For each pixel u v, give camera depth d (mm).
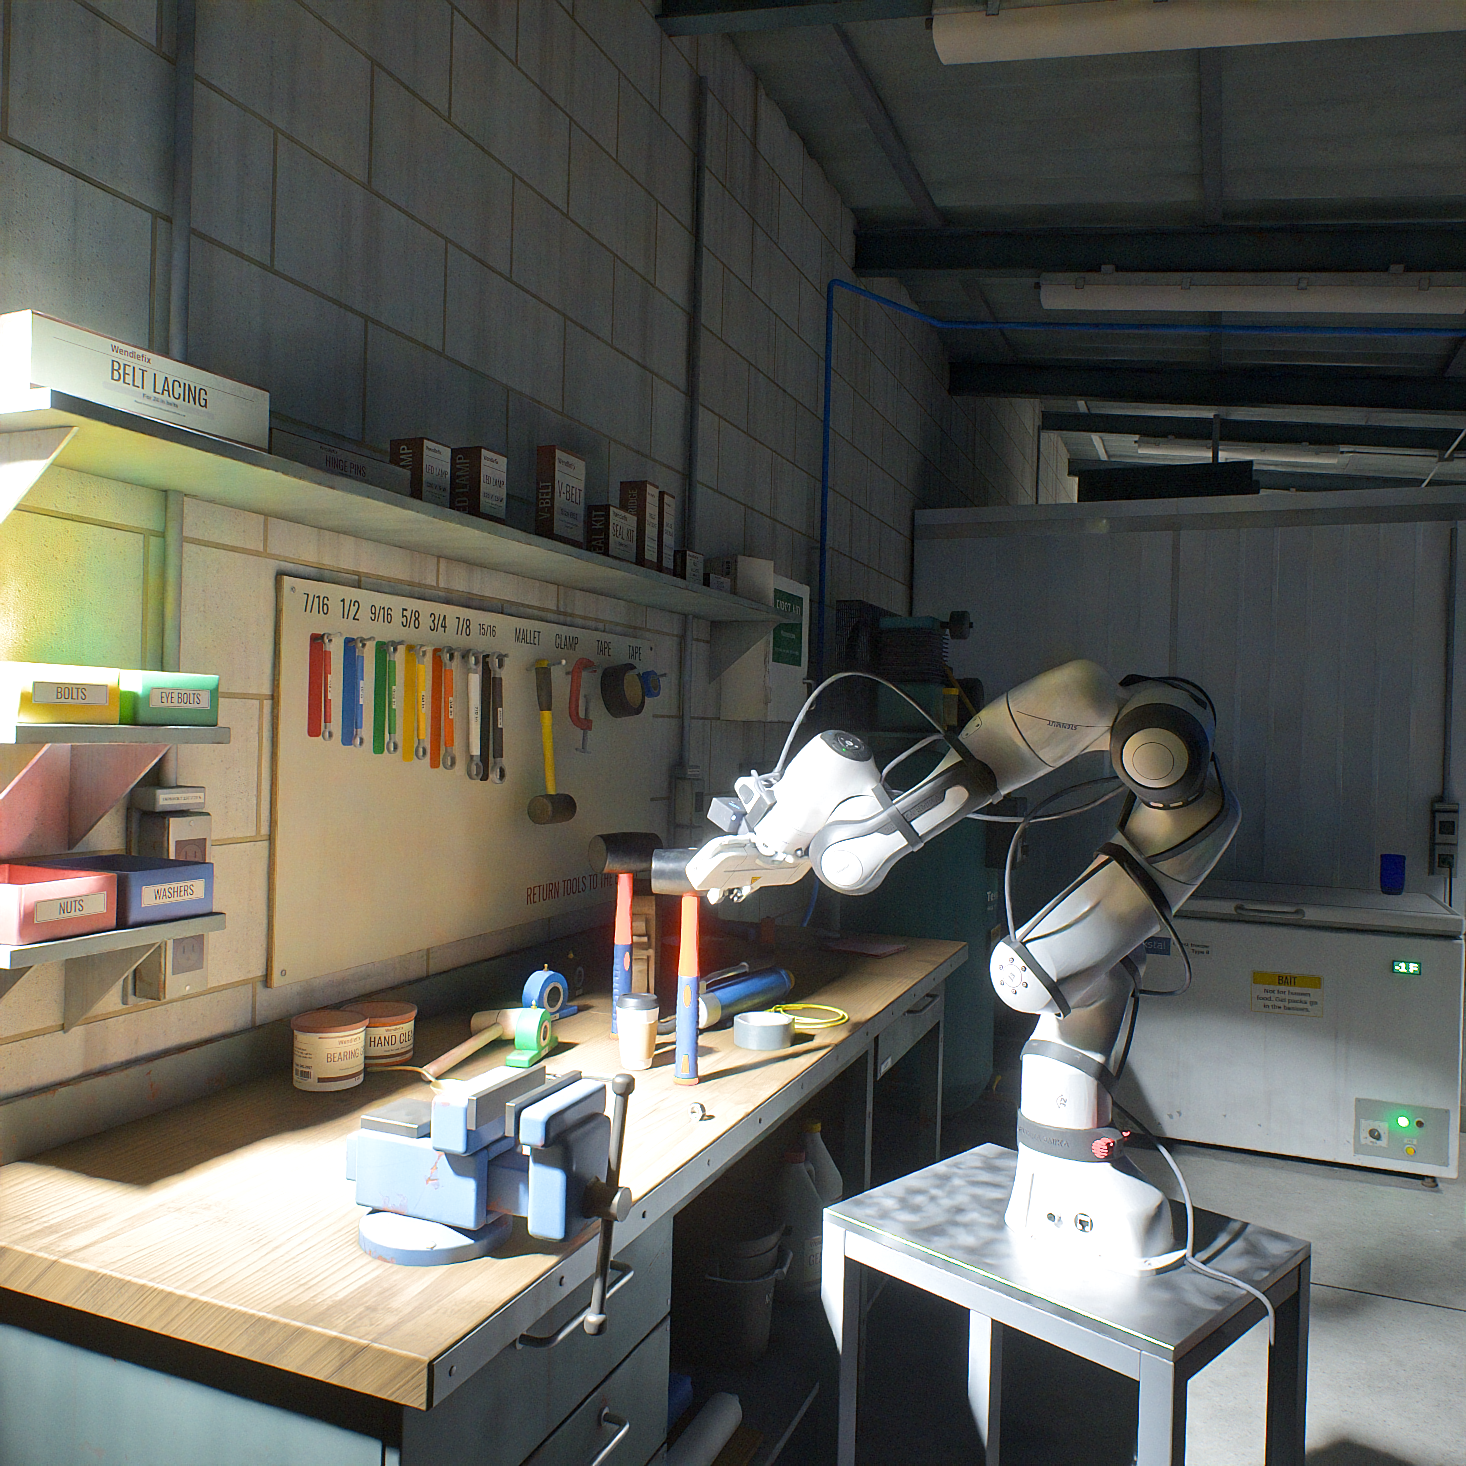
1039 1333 1332
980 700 4002
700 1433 1921
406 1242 1134
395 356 1968
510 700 2287
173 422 1332
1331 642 4529
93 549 1455
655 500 2493
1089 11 2395
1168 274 3838
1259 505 4627
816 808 1562
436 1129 1130
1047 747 1405
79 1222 1204
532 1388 1193
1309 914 3891
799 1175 2544
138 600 1517
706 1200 2410
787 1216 2504
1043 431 8598
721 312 3207
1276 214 3796
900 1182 1654
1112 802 4828
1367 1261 3244
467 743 2161
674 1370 2224
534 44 2327
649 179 2795
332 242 1824
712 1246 2207
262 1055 1707
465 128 2128
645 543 2451
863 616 3704
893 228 4315
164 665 1532
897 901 3707
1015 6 2450
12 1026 1374
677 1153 1445
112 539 1479
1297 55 2914
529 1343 1154
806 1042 1978
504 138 2241
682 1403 2045
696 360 3005
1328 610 4534
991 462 6857
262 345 1698
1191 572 4719
